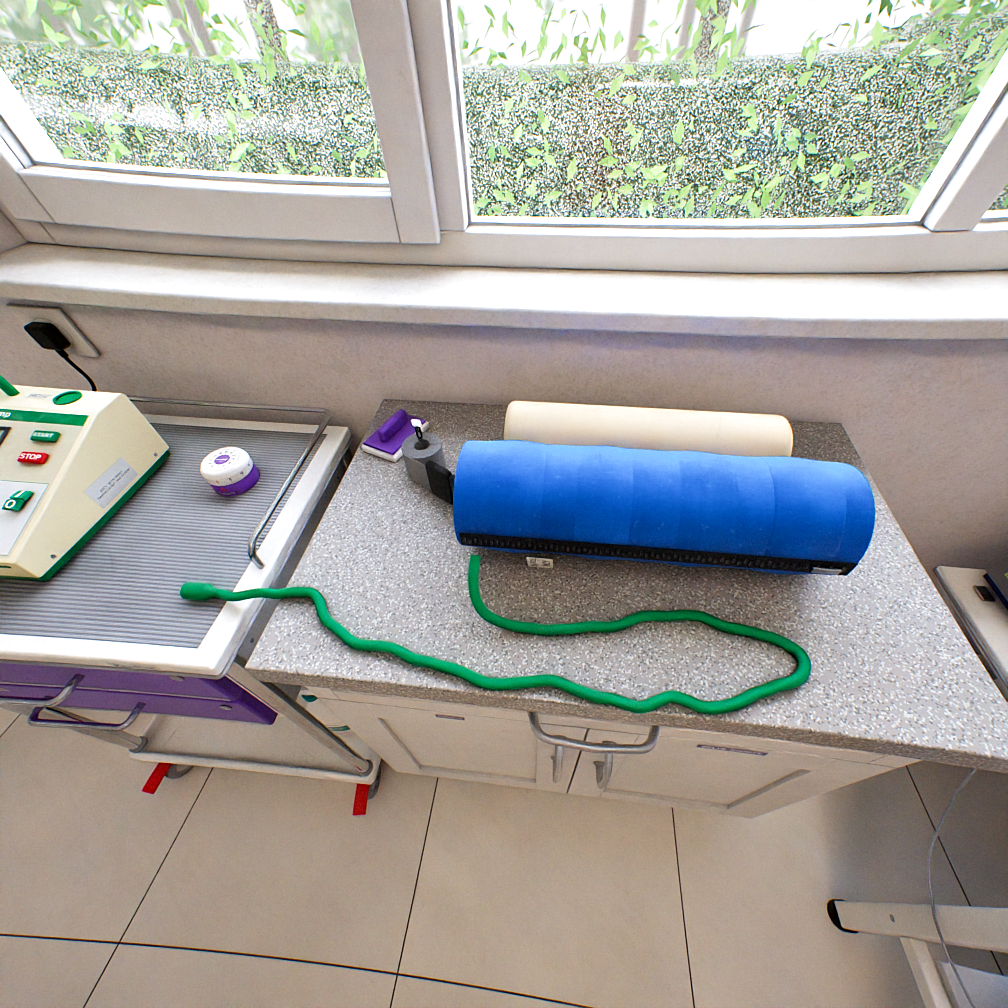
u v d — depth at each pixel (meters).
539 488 0.482
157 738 1.114
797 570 0.484
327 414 0.749
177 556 0.621
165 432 0.796
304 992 0.934
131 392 0.893
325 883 1.035
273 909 1.012
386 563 0.583
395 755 0.901
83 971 0.972
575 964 0.946
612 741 0.655
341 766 1.062
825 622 0.519
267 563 0.611
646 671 0.486
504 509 0.485
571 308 0.625
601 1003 0.913
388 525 0.624
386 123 0.583
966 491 0.848
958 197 0.600
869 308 0.605
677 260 0.681
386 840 1.081
